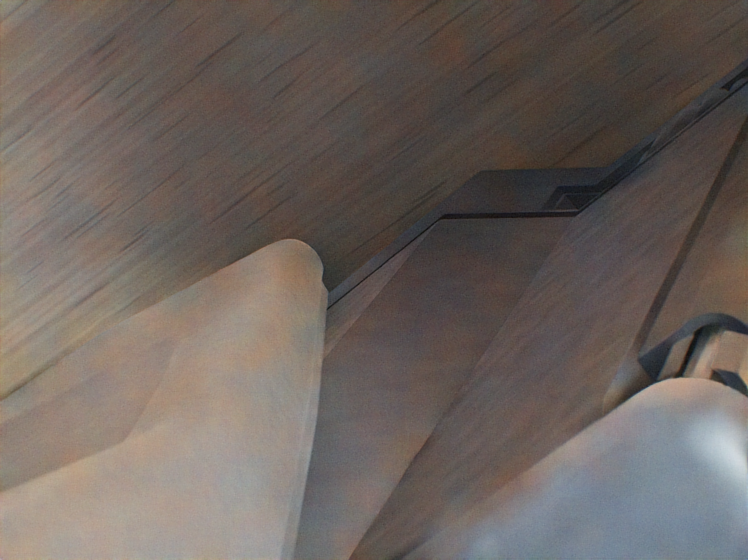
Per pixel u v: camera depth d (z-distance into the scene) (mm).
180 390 78
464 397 96
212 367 79
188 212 142
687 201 97
